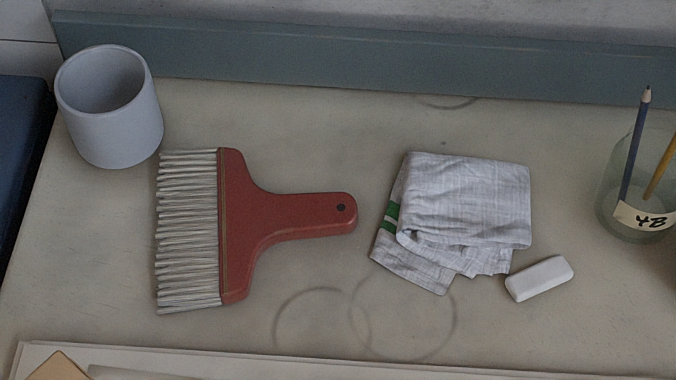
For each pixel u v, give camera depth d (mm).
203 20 854
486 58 849
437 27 886
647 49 835
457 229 792
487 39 841
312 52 861
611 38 879
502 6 857
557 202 829
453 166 824
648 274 789
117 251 802
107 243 806
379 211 824
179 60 886
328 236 810
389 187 838
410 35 844
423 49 846
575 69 851
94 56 816
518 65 853
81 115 769
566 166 850
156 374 721
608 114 883
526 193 816
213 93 897
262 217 799
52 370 521
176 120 879
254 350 752
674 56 830
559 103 890
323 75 887
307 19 892
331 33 845
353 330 761
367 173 846
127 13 905
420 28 889
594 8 849
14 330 761
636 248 803
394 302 775
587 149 860
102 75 838
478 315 768
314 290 781
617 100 881
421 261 790
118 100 866
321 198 810
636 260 796
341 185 839
